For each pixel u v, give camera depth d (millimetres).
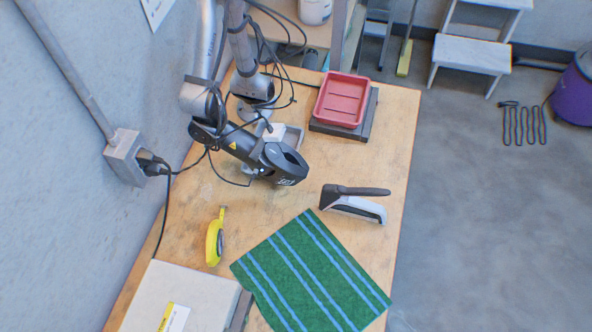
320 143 1171
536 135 2273
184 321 831
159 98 948
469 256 1925
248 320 926
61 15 615
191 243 1023
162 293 861
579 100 2122
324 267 982
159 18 865
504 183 2121
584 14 2261
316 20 1316
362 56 2605
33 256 668
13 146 583
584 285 1848
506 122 2321
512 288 1846
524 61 2514
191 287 866
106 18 713
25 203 627
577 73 2071
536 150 2222
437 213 2040
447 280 1869
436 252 1938
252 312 935
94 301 870
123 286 976
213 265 933
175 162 1103
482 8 2387
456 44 2292
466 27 2416
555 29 2376
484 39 2450
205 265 993
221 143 894
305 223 1041
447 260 1917
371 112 1193
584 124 2221
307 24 1335
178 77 1015
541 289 1842
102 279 881
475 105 2388
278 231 1029
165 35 913
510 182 2124
